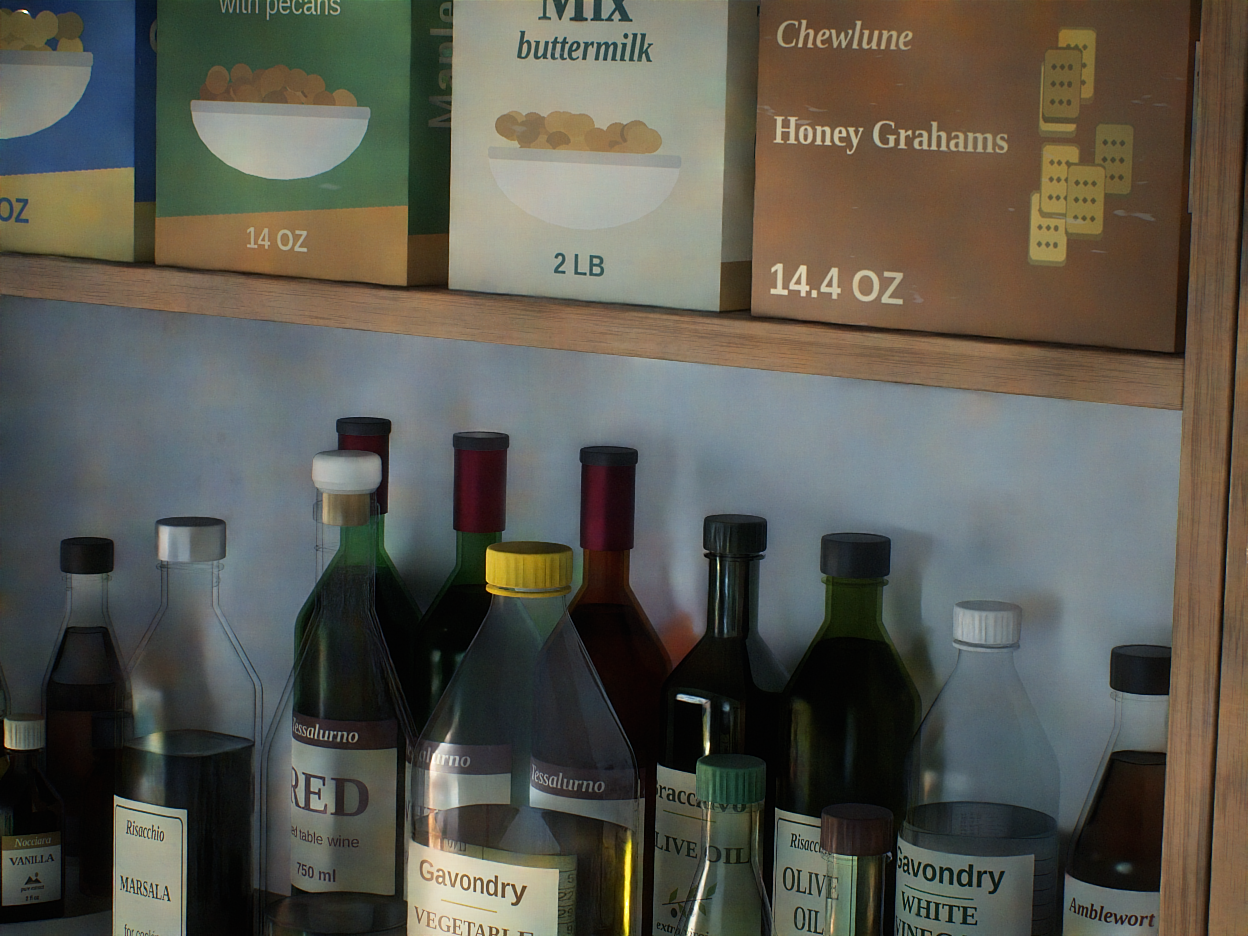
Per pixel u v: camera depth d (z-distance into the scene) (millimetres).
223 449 1942
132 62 1562
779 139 1328
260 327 1914
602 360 1758
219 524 1602
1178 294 1220
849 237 1310
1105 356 1228
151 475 1982
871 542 1599
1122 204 1230
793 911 1619
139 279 1547
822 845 1365
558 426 1781
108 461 2005
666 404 1734
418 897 1491
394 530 1862
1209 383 1200
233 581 1946
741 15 1354
